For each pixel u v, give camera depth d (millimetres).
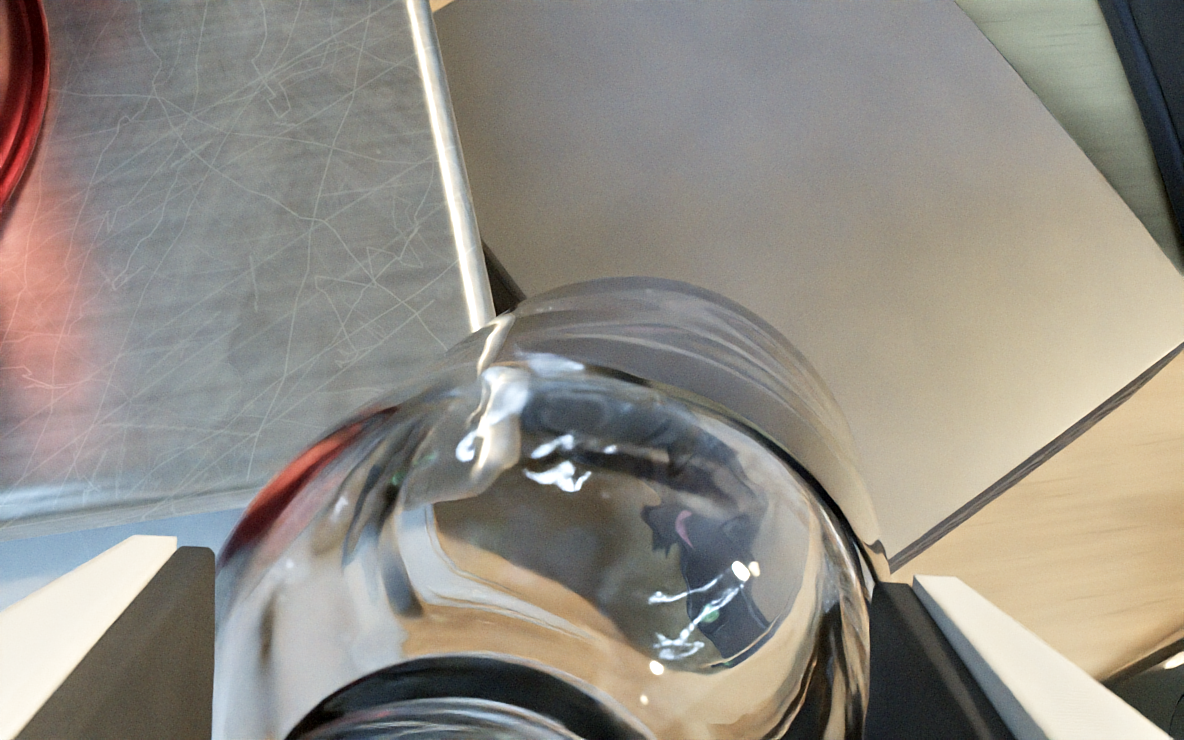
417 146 231
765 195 295
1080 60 332
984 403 280
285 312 227
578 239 298
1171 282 280
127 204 235
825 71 300
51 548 245
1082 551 306
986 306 284
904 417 282
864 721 76
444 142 232
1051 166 289
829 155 295
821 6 303
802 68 301
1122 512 307
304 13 239
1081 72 331
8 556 245
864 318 287
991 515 311
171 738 76
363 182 231
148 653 71
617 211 298
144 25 242
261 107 236
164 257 232
